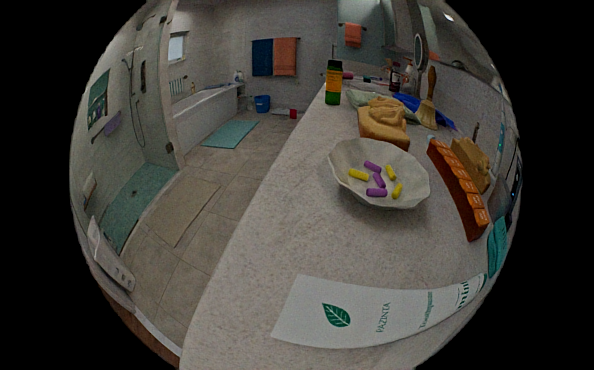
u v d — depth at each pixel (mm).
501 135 95
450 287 51
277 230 122
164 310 516
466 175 133
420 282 79
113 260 389
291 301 80
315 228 124
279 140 2092
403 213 132
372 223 126
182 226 1073
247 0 1768
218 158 1788
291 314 73
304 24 2038
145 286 592
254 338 59
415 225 121
